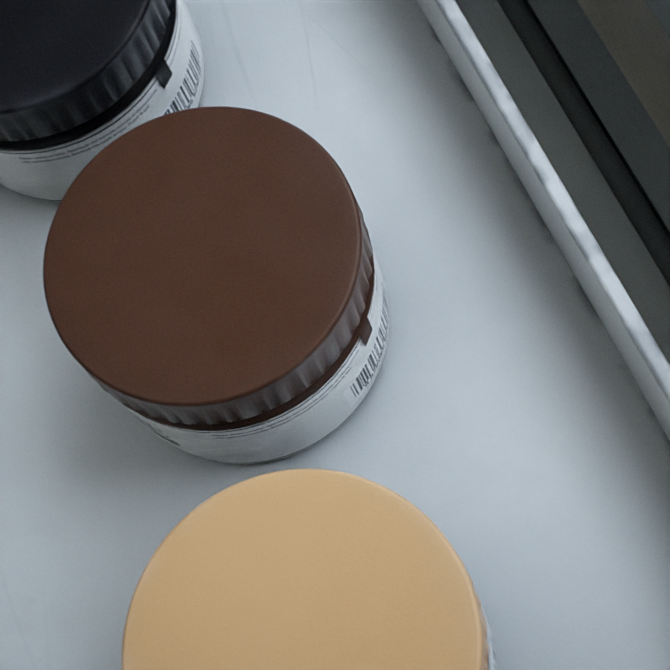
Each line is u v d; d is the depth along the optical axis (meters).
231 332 0.296
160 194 0.310
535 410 0.334
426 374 0.342
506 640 0.317
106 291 0.304
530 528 0.325
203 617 0.277
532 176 0.335
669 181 0.368
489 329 0.343
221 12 0.387
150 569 0.282
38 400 0.356
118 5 0.329
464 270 0.350
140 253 0.306
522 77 0.386
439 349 0.344
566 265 0.346
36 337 0.362
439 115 0.365
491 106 0.344
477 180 0.357
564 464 0.329
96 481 0.346
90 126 0.340
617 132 0.375
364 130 0.367
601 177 0.372
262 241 0.302
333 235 0.300
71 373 0.357
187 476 0.343
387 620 0.271
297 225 0.302
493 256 0.350
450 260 0.351
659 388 0.308
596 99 0.380
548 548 0.323
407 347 0.345
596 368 0.335
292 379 0.296
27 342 0.362
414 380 0.342
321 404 0.317
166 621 0.278
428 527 0.275
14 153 0.345
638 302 0.358
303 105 0.373
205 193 0.309
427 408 0.339
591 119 0.383
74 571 0.339
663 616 0.314
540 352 0.339
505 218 0.352
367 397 0.342
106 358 0.299
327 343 0.296
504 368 0.339
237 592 0.277
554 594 0.319
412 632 0.269
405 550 0.275
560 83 0.388
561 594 0.319
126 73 0.332
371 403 0.342
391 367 0.344
